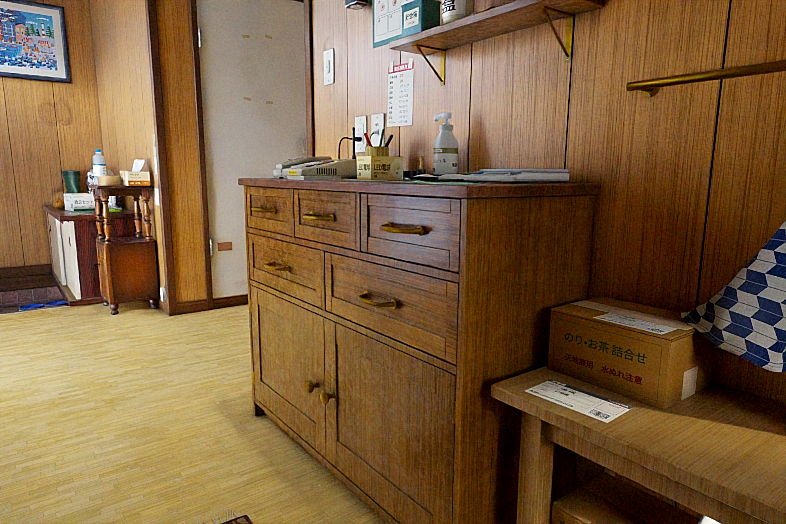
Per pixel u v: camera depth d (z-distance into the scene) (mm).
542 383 980
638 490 1042
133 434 1739
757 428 816
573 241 1131
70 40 4252
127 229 3523
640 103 1074
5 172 4119
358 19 1834
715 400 915
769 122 902
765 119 906
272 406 1738
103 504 1375
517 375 1078
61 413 1888
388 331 1159
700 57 978
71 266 3480
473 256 950
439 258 999
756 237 934
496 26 1263
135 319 3088
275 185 1514
